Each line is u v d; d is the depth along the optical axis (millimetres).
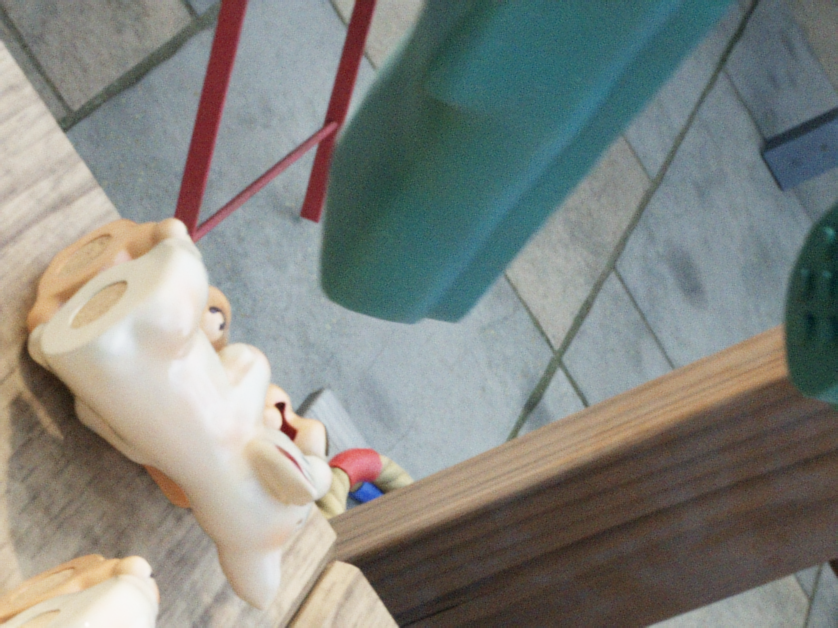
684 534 576
